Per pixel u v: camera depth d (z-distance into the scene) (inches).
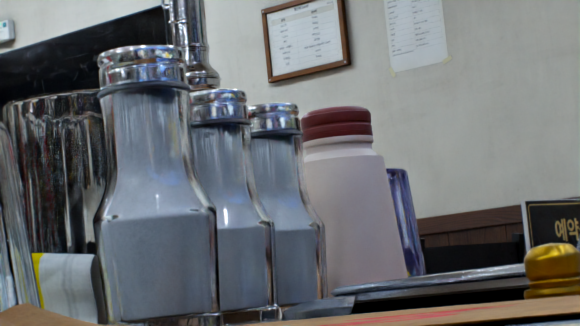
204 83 146.22
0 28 213.63
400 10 165.97
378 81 168.01
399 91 165.95
